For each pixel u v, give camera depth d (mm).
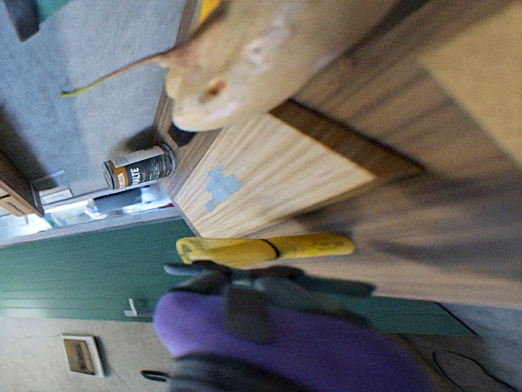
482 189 100
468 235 109
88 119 387
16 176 498
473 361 655
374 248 149
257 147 188
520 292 101
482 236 105
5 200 512
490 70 75
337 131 141
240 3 109
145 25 245
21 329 1661
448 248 117
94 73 299
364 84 123
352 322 91
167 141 376
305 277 125
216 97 130
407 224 129
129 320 1103
